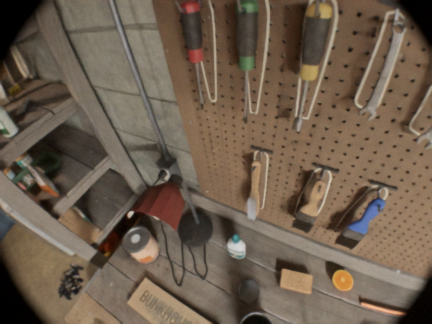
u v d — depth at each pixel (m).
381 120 0.333
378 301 0.635
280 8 0.293
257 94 0.420
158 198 0.518
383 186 0.413
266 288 0.720
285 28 0.311
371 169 0.408
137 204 0.515
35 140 0.619
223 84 0.442
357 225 0.476
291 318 0.645
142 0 0.411
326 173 0.475
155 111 0.667
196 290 0.736
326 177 0.483
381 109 0.321
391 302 0.621
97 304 0.714
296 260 0.776
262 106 0.434
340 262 0.726
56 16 0.522
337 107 0.358
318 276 0.727
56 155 0.894
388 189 0.418
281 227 0.771
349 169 0.435
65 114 0.688
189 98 0.518
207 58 0.415
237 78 0.416
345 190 0.481
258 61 0.371
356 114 0.349
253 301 0.682
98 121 0.778
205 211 0.959
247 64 0.331
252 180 0.557
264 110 0.438
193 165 0.790
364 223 0.460
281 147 0.486
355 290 0.675
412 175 0.367
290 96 0.389
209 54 0.407
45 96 0.734
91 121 0.755
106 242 1.254
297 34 0.309
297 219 0.569
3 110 0.521
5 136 0.575
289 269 0.756
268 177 0.587
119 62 0.585
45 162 0.917
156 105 0.642
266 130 0.473
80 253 0.858
